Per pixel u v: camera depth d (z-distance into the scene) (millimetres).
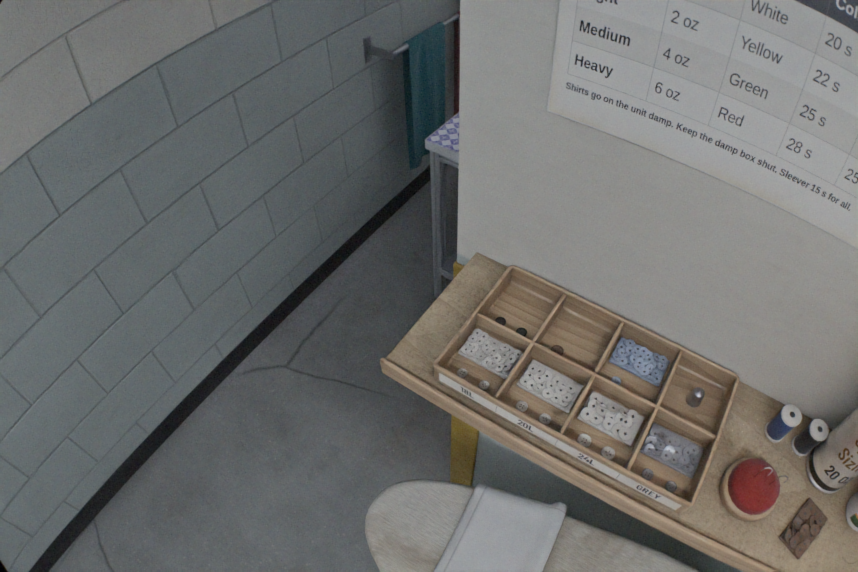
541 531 774
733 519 460
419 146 2260
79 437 1435
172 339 1665
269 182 1759
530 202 588
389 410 1903
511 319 626
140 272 1440
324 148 1924
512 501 810
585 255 591
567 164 523
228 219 1669
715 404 542
